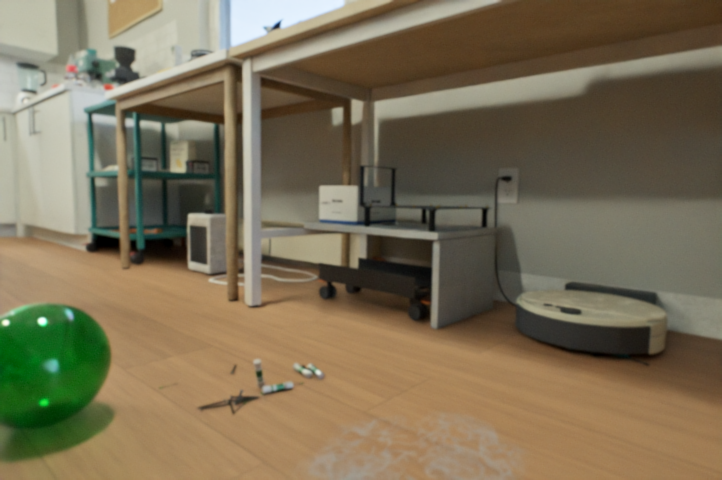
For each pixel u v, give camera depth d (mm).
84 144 2542
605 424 699
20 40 3480
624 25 1032
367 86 1650
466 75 1425
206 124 2708
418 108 1706
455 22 1032
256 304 1379
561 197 1382
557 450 625
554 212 1398
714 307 1147
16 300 1420
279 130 2257
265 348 1017
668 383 861
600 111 1297
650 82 1213
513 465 588
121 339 1062
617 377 885
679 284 1196
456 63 1348
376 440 643
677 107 1177
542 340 1045
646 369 930
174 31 2898
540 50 1216
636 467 588
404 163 1763
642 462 600
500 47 1198
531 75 1296
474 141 1562
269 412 720
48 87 3911
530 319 1076
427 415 719
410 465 584
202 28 2716
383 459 596
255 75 1316
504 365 939
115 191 2679
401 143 1767
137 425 673
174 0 2874
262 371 885
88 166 2565
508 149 1483
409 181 1753
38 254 2443
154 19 3069
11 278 1770
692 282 1177
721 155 1123
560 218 1387
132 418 693
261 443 630
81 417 694
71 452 600
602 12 963
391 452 613
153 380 834
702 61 1137
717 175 1131
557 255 1400
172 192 2932
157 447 616
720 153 1125
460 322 1256
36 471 559
